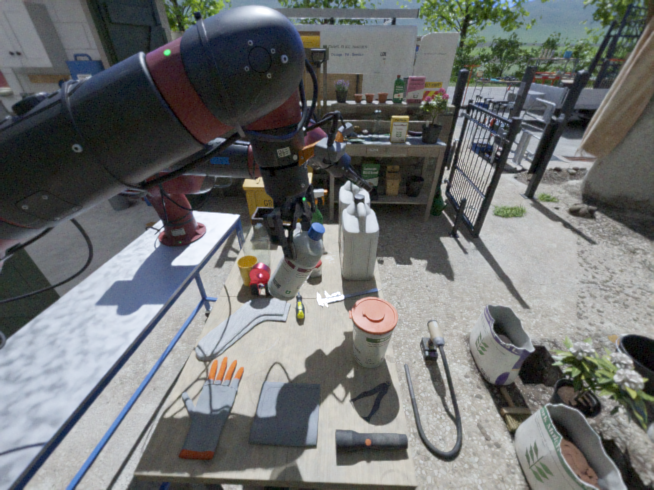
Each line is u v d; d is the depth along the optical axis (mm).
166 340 1865
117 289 1035
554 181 4138
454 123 3208
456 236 2909
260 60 242
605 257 2640
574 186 3988
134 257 1194
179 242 1270
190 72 228
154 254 1212
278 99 275
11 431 650
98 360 800
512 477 1276
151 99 230
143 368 1702
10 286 1504
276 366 799
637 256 2662
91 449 1356
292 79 268
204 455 613
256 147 406
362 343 735
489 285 2318
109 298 998
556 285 2322
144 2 2404
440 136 3142
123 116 231
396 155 2756
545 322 2006
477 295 2223
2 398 711
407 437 654
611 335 1917
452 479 1270
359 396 729
